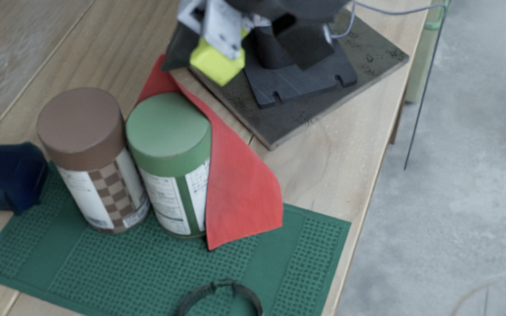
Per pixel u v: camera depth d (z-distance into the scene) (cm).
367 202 65.3
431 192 159.2
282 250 62.0
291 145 70.2
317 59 48.1
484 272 145.4
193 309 58.7
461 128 171.2
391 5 83.6
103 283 60.9
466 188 159.5
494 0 202.0
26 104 76.0
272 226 63.3
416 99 170.5
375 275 146.2
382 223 154.5
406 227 153.5
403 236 152.1
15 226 65.2
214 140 54.6
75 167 53.5
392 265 147.6
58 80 78.2
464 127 171.3
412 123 173.1
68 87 77.3
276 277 60.3
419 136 170.2
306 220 63.9
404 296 142.8
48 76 78.7
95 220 61.8
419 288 143.8
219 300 59.1
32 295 60.5
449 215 155.0
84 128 53.0
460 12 199.4
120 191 58.4
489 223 153.1
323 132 71.1
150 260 62.1
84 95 55.3
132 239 63.6
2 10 87.0
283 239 62.7
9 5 87.6
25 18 85.7
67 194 67.3
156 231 64.0
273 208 63.4
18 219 65.7
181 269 61.4
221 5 43.0
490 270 145.6
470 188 159.4
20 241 64.1
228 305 58.8
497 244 149.5
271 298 59.0
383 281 145.2
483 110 174.6
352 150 69.4
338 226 63.3
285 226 63.6
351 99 73.6
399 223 154.3
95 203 58.7
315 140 70.5
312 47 47.1
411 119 174.0
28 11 86.6
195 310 58.6
